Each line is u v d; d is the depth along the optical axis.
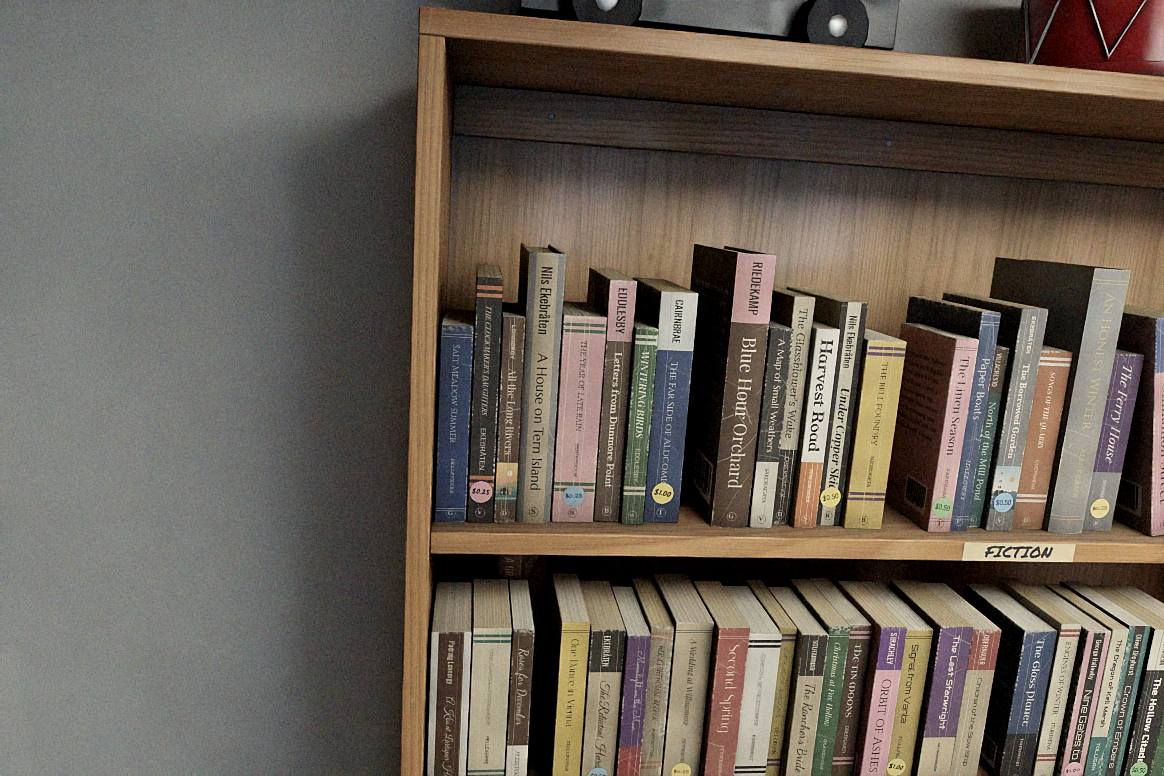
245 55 0.904
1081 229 1.036
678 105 0.934
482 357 0.721
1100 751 0.879
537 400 0.738
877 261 1.013
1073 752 0.876
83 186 0.911
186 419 0.973
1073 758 0.877
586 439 0.753
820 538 0.769
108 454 0.971
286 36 0.905
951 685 0.845
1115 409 0.812
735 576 1.075
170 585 1.010
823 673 0.822
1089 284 0.783
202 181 0.924
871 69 0.685
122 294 0.938
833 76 0.705
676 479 0.774
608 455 0.762
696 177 0.968
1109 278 0.776
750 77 0.738
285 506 1.007
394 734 1.083
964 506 0.806
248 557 1.014
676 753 0.831
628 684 0.800
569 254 0.969
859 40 0.762
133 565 1.000
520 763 0.804
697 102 0.927
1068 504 0.818
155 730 1.044
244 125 0.918
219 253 0.941
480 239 0.954
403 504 1.024
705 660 0.815
